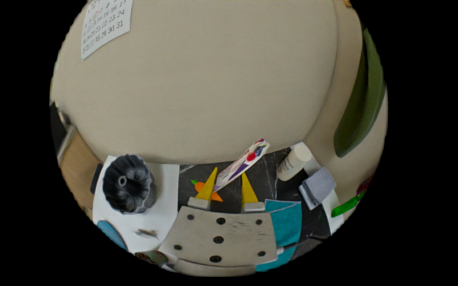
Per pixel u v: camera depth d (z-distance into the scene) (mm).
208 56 223
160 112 283
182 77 241
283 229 124
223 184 123
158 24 158
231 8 162
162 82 238
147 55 193
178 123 313
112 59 164
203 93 273
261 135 409
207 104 292
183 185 311
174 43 193
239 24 187
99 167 347
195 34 190
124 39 149
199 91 268
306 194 209
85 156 247
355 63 126
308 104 364
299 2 130
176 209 225
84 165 199
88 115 218
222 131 358
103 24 86
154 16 143
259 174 355
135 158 306
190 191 294
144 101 255
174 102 273
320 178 216
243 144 421
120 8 86
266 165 389
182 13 156
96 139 297
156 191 268
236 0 150
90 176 216
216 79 257
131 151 366
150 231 111
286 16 170
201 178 345
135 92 235
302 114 391
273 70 262
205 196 90
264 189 295
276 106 335
